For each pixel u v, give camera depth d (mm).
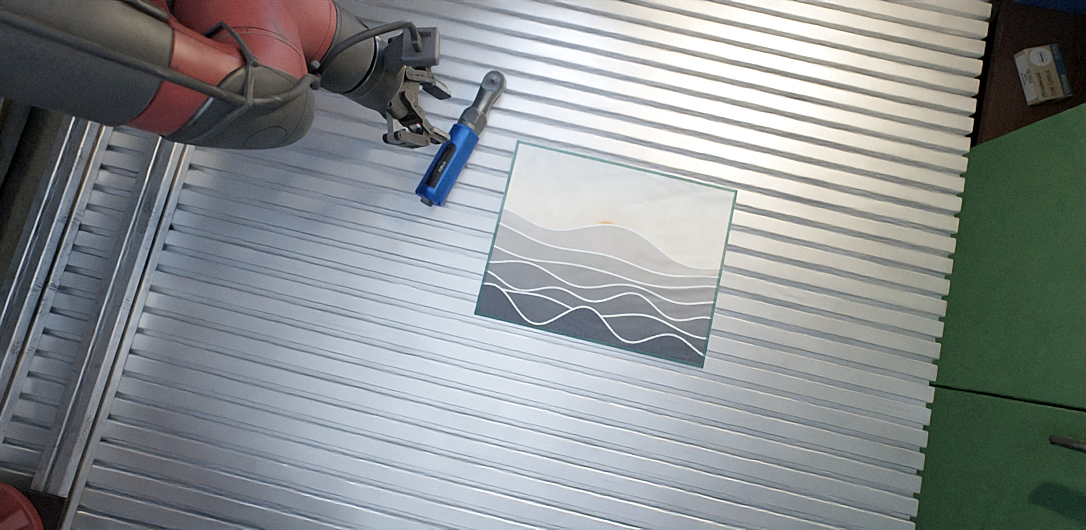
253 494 729
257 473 733
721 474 741
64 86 286
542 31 808
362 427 739
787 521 722
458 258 767
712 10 811
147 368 751
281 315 759
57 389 748
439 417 741
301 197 779
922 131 786
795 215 772
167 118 337
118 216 789
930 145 788
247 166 785
